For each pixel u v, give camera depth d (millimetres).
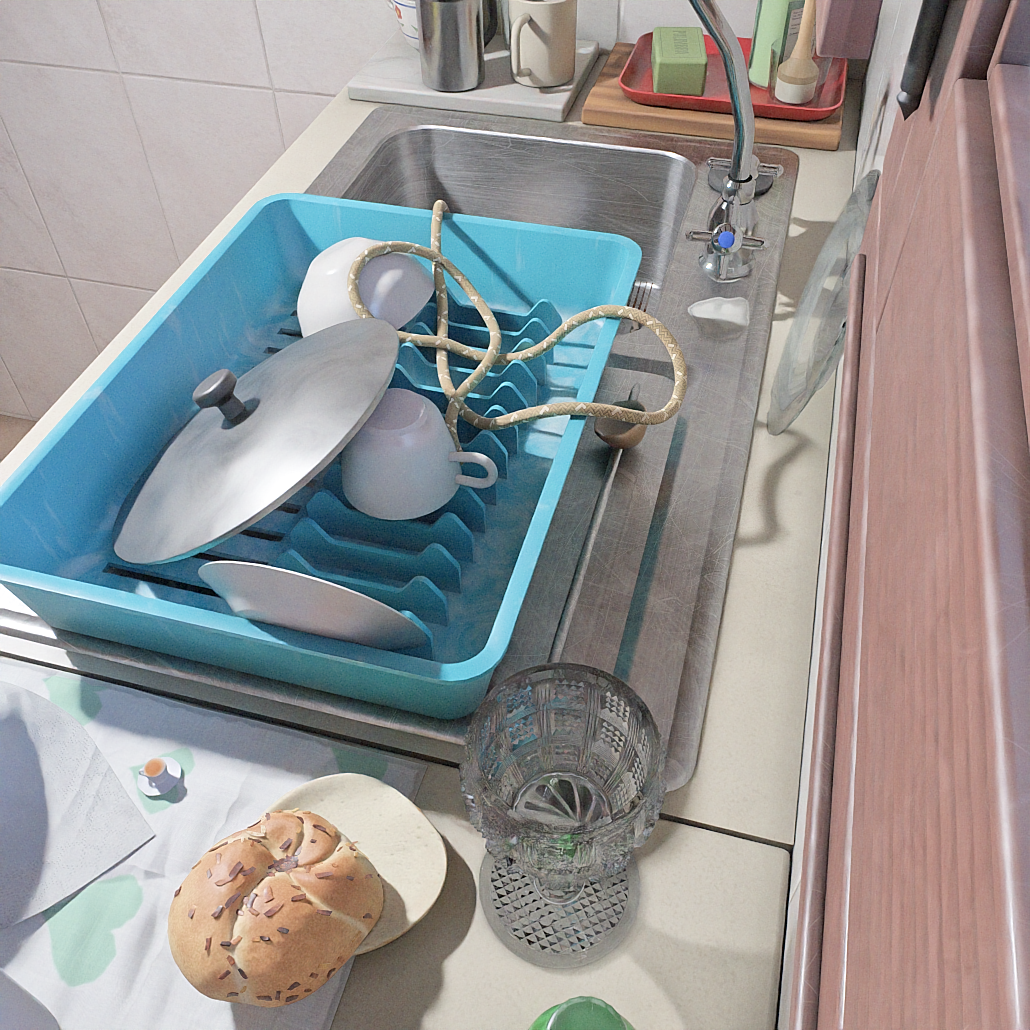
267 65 1404
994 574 187
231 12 1361
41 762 568
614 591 664
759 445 755
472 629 630
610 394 805
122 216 1679
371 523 667
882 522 313
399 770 570
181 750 581
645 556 683
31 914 511
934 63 394
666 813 550
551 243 821
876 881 228
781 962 505
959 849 171
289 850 494
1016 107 300
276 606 520
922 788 203
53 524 651
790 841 537
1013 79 314
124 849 538
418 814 533
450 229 839
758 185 1006
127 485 716
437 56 1118
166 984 491
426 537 662
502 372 764
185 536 592
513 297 862
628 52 1213
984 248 263
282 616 523
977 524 199
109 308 1850
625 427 765
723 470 732
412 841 527
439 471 628
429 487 627
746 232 876
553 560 684
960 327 252
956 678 193
